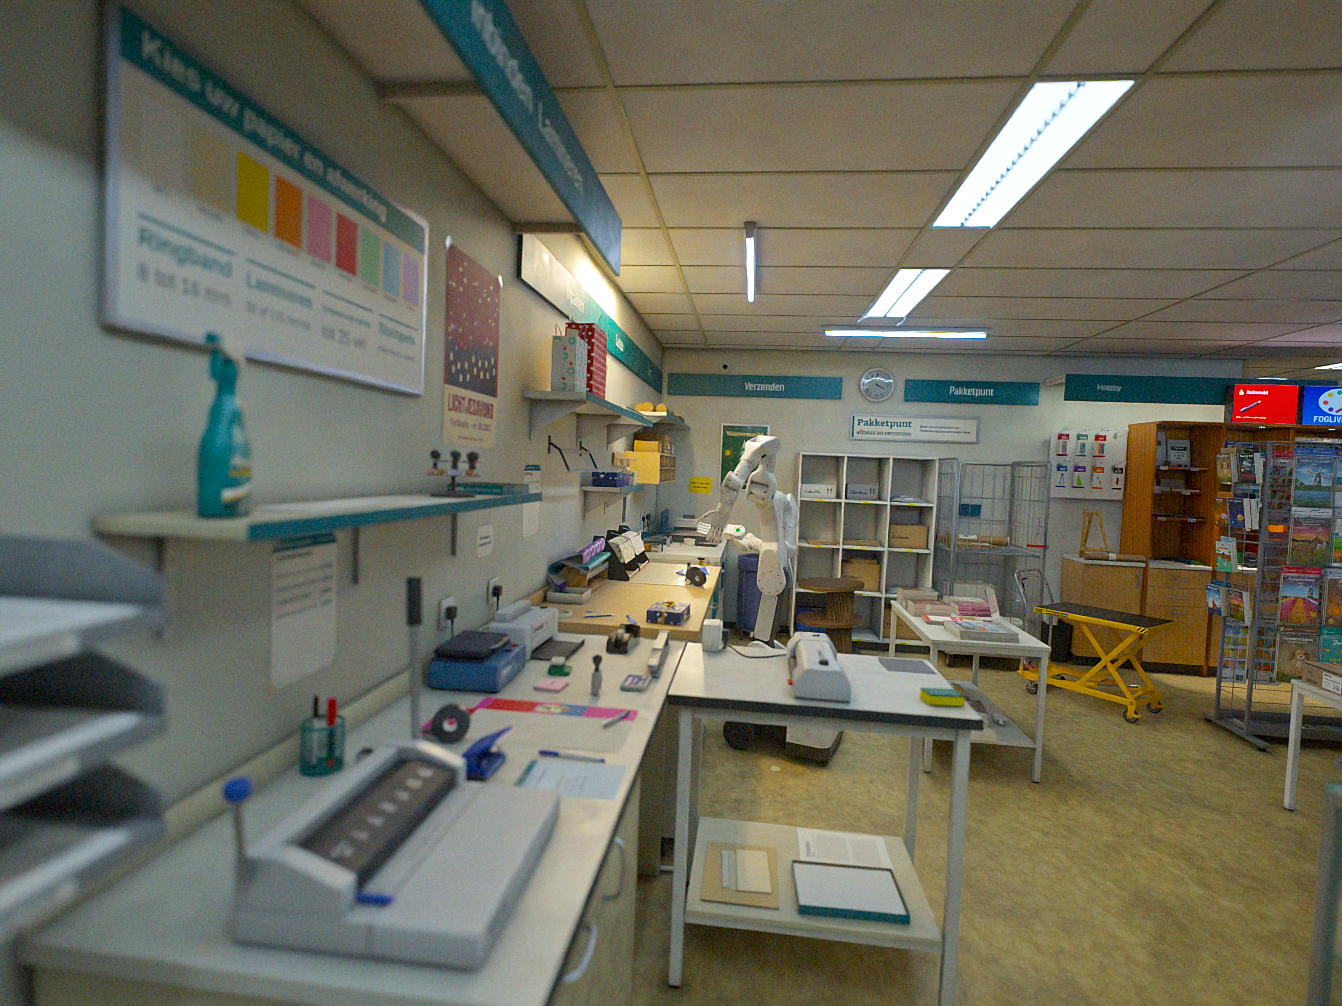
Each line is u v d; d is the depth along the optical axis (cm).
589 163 200.0
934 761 367.9
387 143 165.9
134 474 102.4
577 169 187.7
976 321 488.8
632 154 247.8
